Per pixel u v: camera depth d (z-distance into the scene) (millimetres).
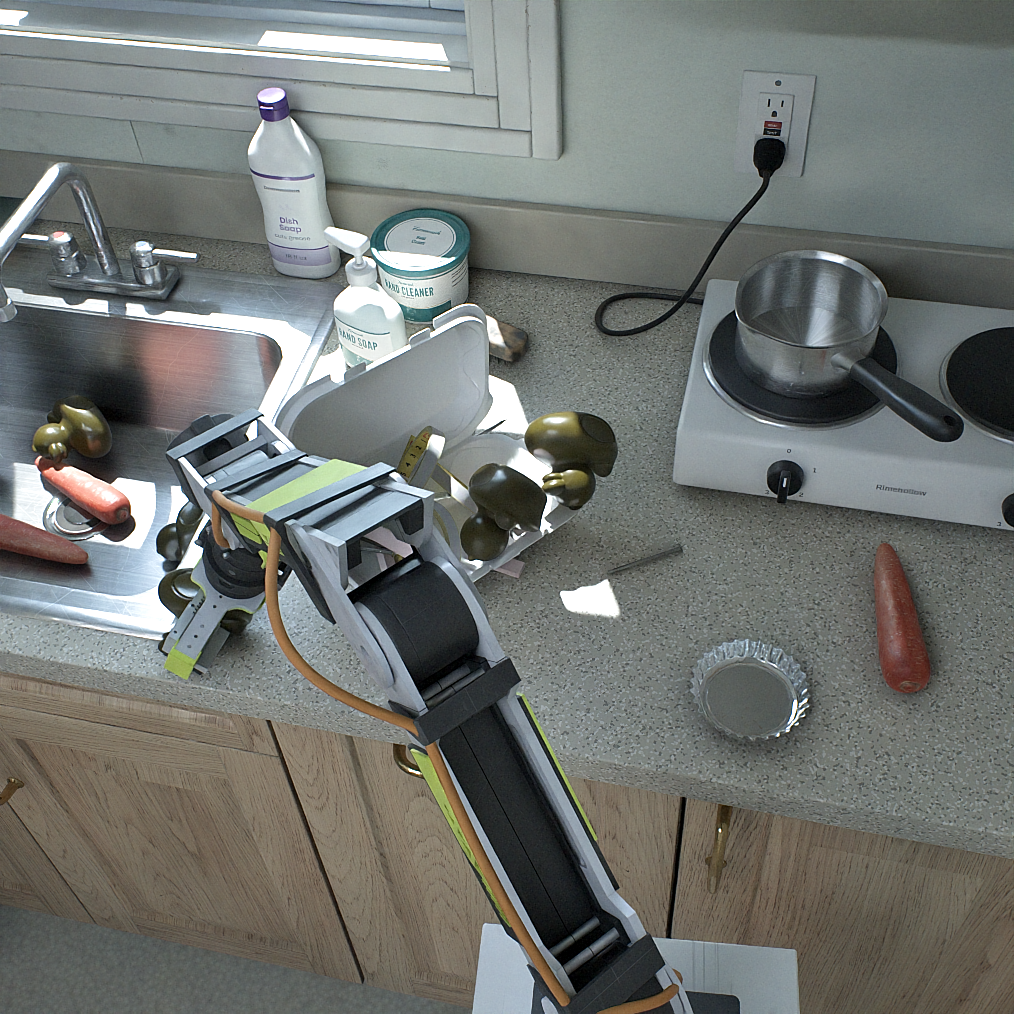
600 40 1246
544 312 1422
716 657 1102
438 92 1323
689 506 1226
